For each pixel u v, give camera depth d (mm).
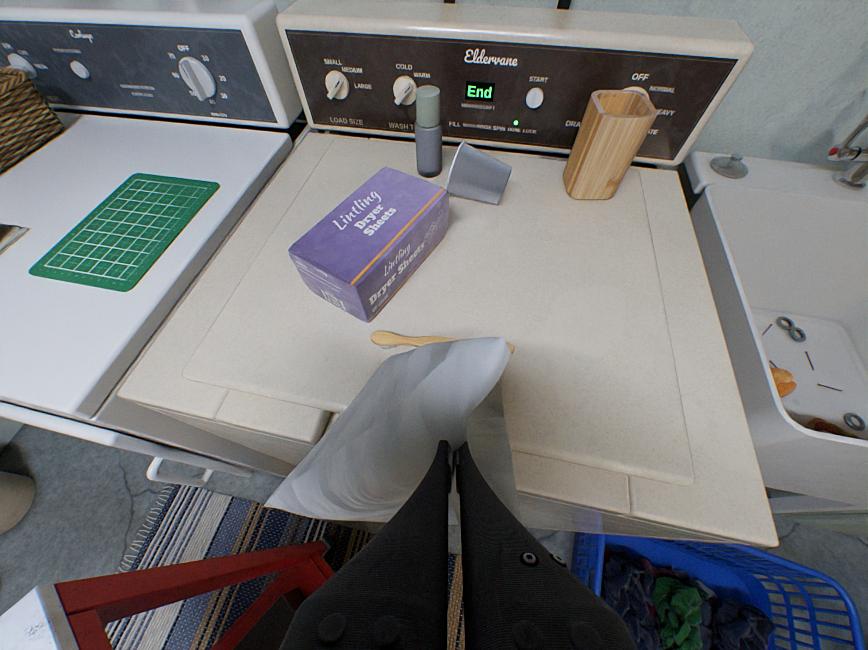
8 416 515
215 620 952
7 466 1190
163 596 391
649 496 298
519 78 485
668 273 433
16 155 591
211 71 561
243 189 543
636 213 461
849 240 639
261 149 601
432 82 514
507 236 442
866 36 517
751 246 695
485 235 444
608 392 327
